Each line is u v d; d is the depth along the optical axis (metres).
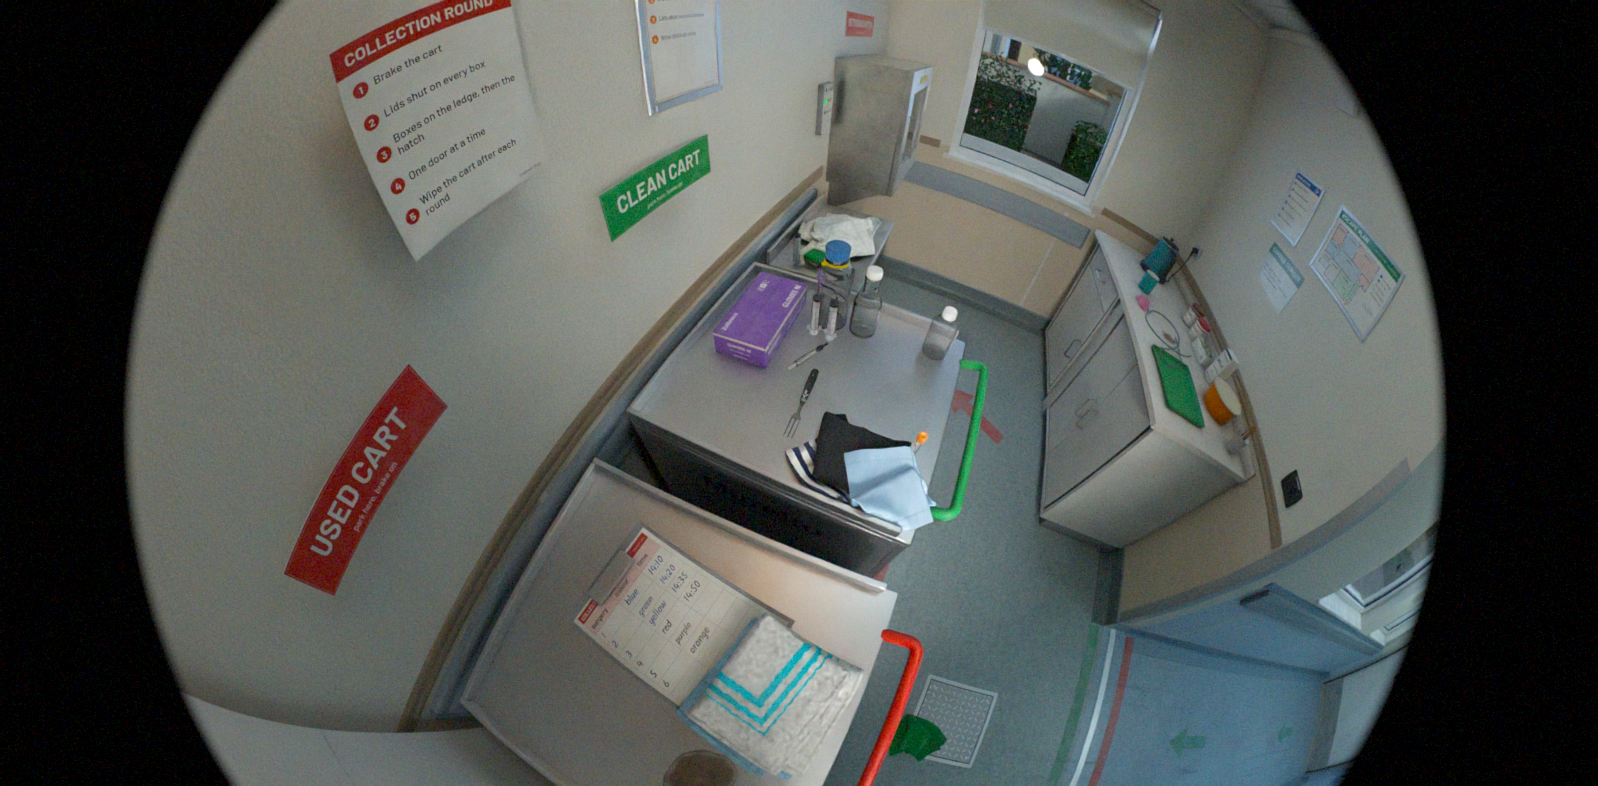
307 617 0.202
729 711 0.471
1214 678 1.021
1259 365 0.766
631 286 0.713
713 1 0.458
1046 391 2.077
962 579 1.508
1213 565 0.814
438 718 0.422
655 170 0.556
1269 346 0.706
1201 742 0.822
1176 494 1.034
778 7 0.619
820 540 0.840
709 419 0.777
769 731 0.459
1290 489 0.519
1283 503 0.545
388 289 0.277
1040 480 1.760
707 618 0.572
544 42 0.281
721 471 0.766
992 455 1.836
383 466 0.298
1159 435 0.919
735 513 0.968
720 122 0.709
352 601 0.285
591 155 0.472
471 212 0.307
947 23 1.162
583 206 0.512
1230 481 0.828
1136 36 0.692
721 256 0.982
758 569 0.622
